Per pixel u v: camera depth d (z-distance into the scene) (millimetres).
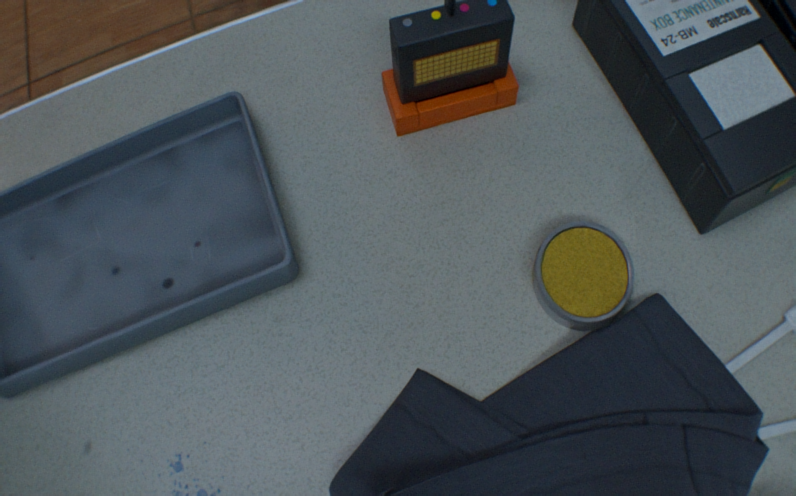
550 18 381
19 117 377
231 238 337
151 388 315
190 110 344
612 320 316
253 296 325
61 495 298
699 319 314
